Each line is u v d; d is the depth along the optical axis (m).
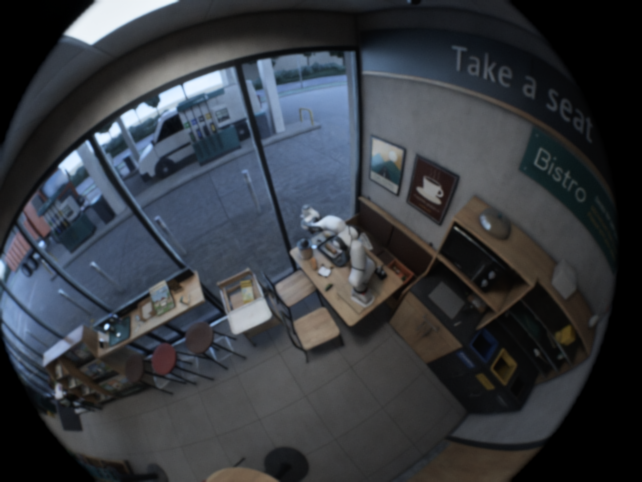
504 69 0.479
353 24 1.072
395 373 1.821
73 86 0.413
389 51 1.051
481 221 0.992
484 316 1.182
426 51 0.828
